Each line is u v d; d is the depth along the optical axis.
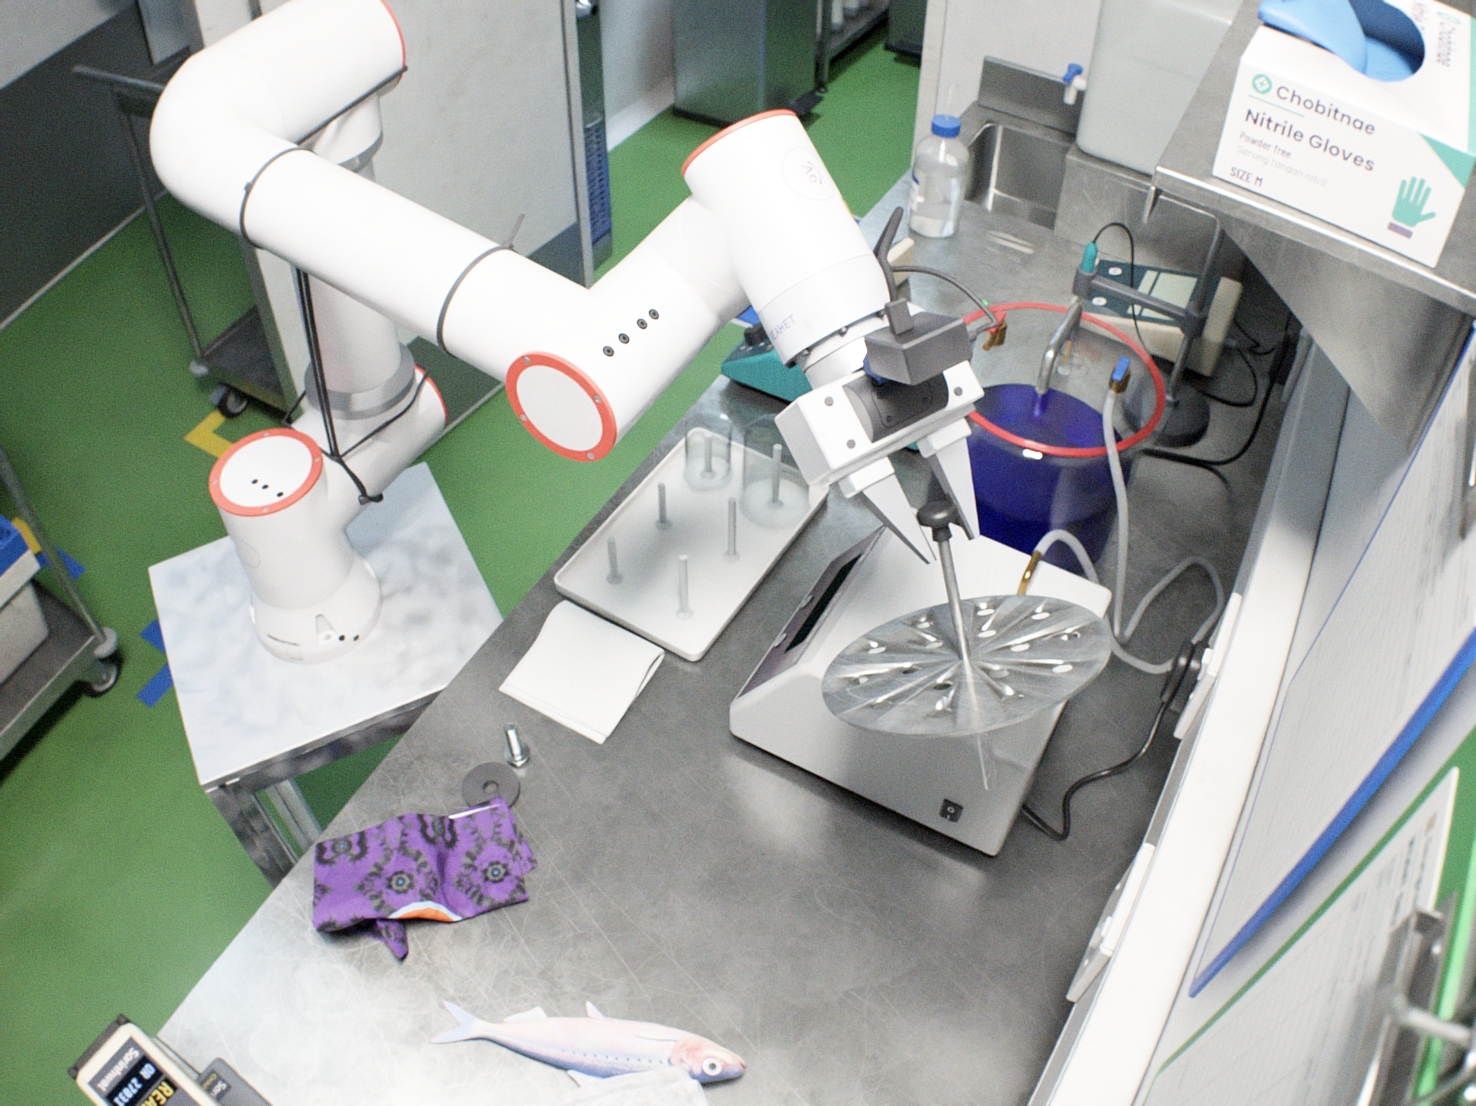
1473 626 0.330
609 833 0.987
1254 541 0.954
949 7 1.849
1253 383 1.394
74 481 2.496
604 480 2.499
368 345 1.073
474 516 2.428
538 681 1.083
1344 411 0.985
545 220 2.536
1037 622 0.748
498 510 2.439
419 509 1.336
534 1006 0.880
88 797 1.946
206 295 2.968
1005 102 1.831
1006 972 0.901
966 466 0.706
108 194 3.109
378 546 1.298
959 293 1.497
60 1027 1.640
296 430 1.120
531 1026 0.852
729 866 0.968
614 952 0.914
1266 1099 0.323
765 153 0.669
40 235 2.914
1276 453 1.069
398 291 0.720
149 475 2.508
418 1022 0.866
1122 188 1.490
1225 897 0.575
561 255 2.643
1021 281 1.520
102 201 3.097
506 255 0.723
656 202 3.225
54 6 2.632
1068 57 1.800
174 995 1.705
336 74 0.844
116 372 2.759
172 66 2.085
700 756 1.040
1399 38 0.631
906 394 0.665
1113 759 1.036
